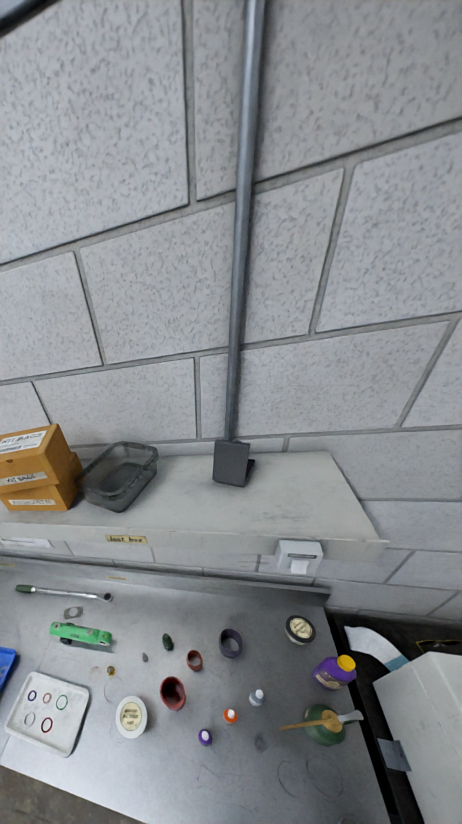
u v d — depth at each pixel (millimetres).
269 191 348
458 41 258
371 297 396
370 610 977
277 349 468
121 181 370
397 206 334
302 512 459
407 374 452
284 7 265
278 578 958
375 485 611
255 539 435
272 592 945
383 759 702
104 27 293
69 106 336
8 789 1355
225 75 297
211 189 357
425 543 697
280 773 667
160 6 278
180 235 395
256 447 612
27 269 468
